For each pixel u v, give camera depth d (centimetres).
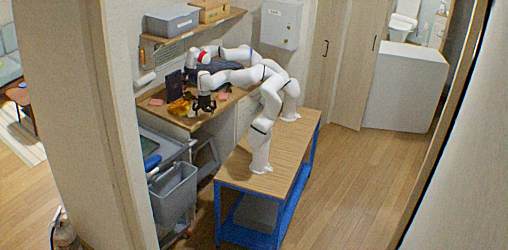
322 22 290.6
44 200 277.9
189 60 245.4
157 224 232.0
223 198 300.3
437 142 124.2
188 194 215.7
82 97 146.6
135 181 161.2
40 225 256.0
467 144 54.5
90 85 136.6
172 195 201.0
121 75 132.9
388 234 277.6
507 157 23.6
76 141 169.8
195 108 227.6
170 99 249.2
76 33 128.3
